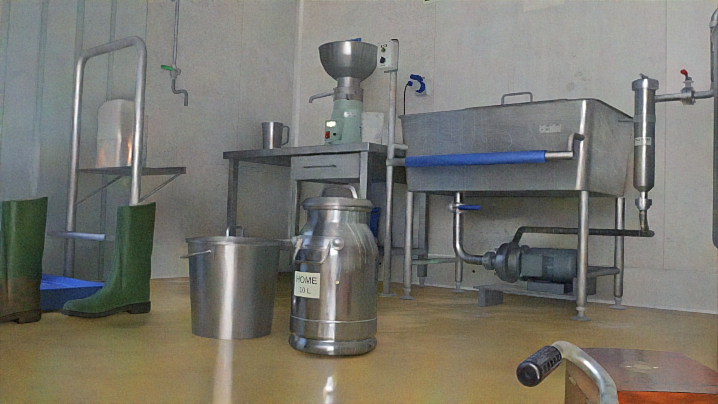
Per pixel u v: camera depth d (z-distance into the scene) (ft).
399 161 8.685
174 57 11.028
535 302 9.199
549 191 8.010
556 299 9.669
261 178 12.895
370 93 12.410
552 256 8.021
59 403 3.523
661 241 8.989
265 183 12.981
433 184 8.859
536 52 10.308
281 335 5.919
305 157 10.605
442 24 11.455
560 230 9.073
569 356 1.913
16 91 9.120
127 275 6.810
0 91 8.944
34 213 6.062
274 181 13.178
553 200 10.018
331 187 5.480
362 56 10.888
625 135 8.552
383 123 12.179
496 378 4.498
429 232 11.428
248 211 12.628
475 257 8.829
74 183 8.753
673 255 8.880
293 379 4.289
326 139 11.041
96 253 10.053
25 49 9.213
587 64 9.775
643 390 2.521
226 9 12.157
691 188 8.775
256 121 12.780
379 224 12.125
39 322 6.090
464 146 8.533
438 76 11.457
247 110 12.593
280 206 13.316
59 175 9.635
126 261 6.813
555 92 10.078
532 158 7.478
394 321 7.002
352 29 12.775
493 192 8.683
